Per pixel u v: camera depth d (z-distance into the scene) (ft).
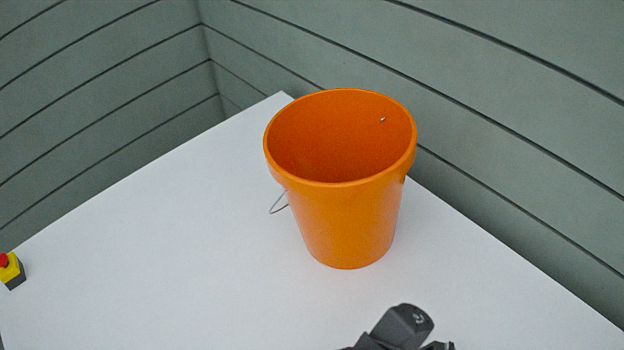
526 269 2.797
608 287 2.556
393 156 2.938
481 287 2.751
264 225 3.316
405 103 3.402
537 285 2.692
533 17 2.161
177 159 3.956
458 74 2.830
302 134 2.966
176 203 3.554
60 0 4.230
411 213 3.273
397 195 2.614
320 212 2.498
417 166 3.682
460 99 2.930
